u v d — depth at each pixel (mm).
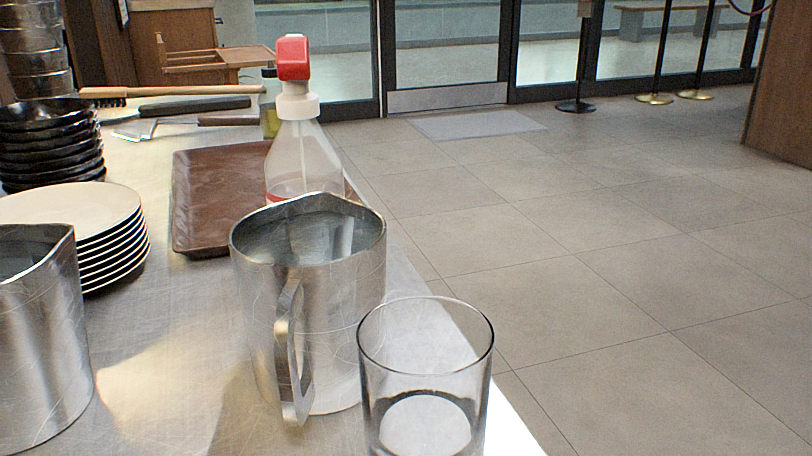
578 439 1597
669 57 6908
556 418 1670
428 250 2594
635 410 1694
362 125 4387
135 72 2917
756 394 1745
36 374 386
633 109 4750
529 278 2370
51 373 395
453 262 2495
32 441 397
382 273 418
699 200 3068
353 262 383
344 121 4491
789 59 3499
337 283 383
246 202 772
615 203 3041
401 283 594
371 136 4134
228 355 492
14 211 613
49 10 735
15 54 728
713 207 2985
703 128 4256
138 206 598
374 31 4347
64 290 404
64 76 768
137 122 1149
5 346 365
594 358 1910
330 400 423
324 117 4428
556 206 3013
